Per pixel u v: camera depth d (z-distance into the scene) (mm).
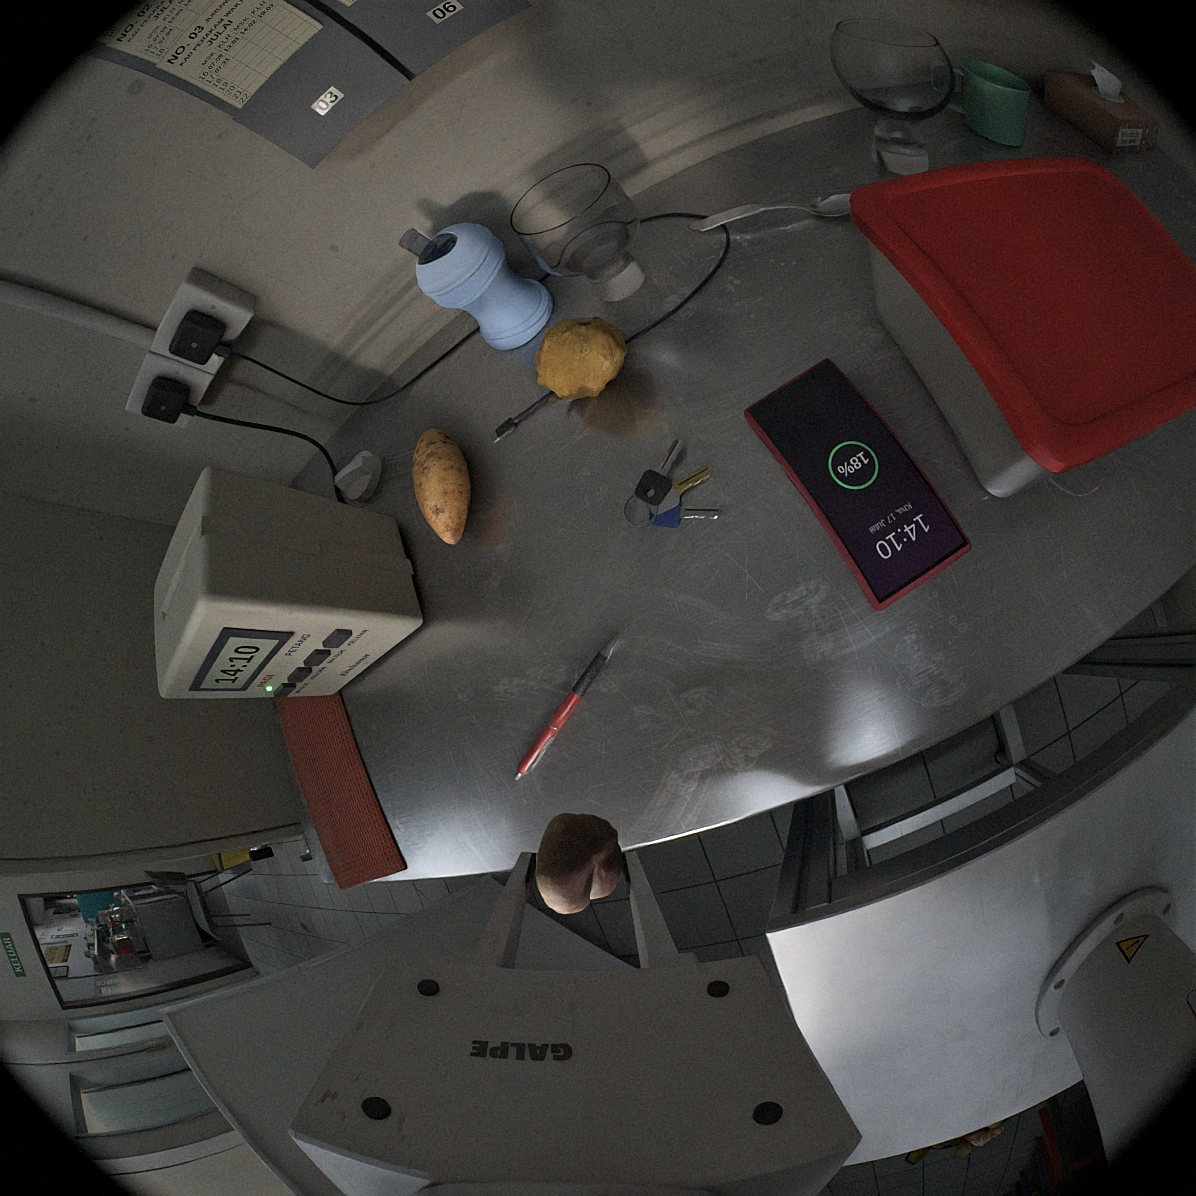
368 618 343
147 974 1848
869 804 932
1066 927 132
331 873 462
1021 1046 116
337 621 320
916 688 235
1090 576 184
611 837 224
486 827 359
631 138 294
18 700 215
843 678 256
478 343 420
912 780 893
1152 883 101
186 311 245
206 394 366
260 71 96
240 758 492
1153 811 115
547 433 367
